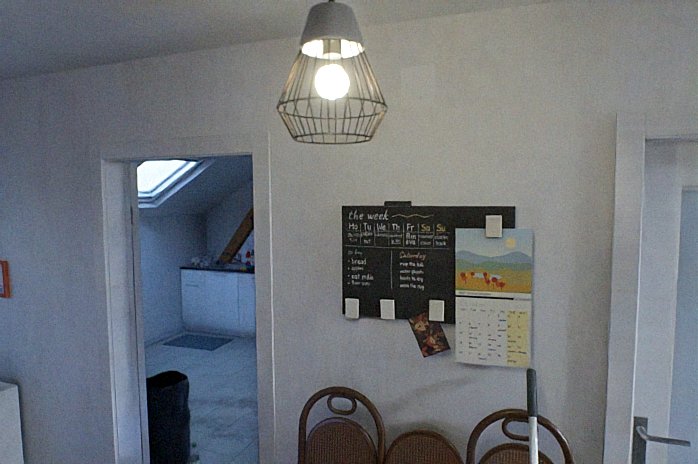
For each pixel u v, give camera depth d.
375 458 1.626
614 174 1.402
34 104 2.246
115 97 2.062
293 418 1.854
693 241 1.448
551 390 1.508
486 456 1.510
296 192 1.780
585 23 1.400
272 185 1.814
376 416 1.627
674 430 1.500
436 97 1.572
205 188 5.811
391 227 1.637
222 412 3.893
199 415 3.837
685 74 1.319
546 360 1.507
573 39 1.415
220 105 1.872
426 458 1.572
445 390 1.631
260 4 1.442
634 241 1.378
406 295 1.635
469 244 1.545
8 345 2.440
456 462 1.541
